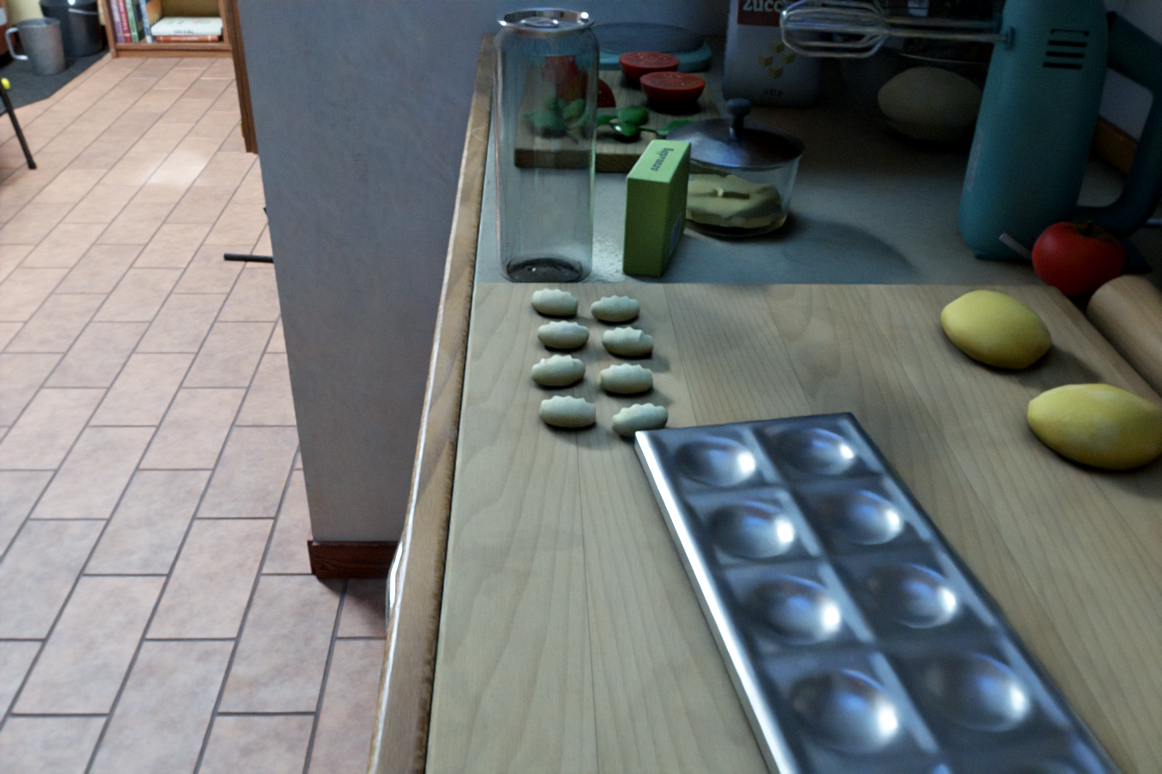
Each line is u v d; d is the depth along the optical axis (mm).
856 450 498
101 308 2569
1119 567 448
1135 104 917
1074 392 520
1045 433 515
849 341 613
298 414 1605
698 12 1311
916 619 410
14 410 2179
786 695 369
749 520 459
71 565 1780
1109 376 585
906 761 345
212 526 1876
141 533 1855
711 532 447
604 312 620
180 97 4059
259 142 1378
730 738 367
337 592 1740
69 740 1471
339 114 1363
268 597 1726
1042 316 645
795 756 345
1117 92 945
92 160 3445
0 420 2146
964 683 382
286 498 1950
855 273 738
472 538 456
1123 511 481
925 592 422
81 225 2994
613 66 1139
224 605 1708
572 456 509
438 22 1306
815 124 1024
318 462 1654
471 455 508
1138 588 437
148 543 1833
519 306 641
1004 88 709
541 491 485
